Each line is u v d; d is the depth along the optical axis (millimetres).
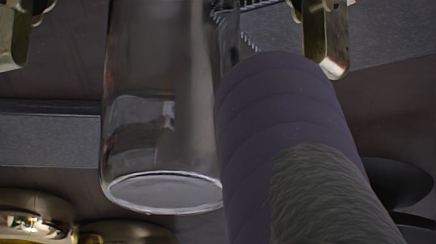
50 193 541
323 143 81
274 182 75
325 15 243
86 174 515
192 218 588
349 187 71
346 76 400
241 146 84
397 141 467
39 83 409
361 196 70
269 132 83
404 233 519
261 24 342
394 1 326
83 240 581
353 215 66
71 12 352
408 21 339
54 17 355
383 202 511
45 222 526
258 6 331
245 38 351
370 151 480
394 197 514
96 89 414
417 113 435
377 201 71
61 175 517
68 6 348
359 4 328
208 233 618
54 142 449
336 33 246
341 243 62
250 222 74
